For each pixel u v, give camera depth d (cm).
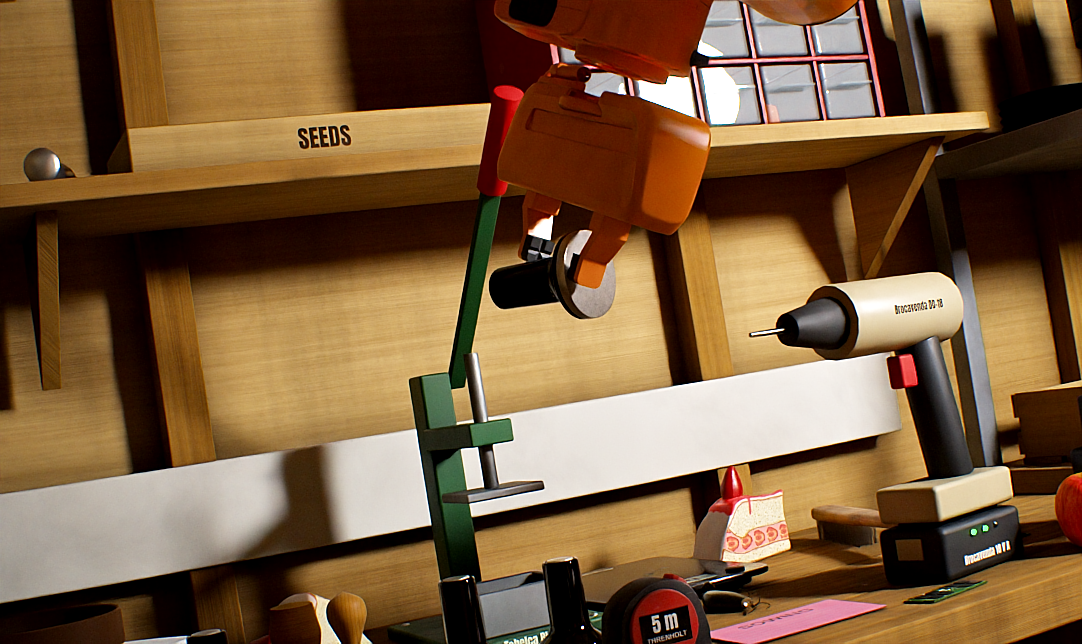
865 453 169.6
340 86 146.5
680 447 153.5
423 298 147.6
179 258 133.2
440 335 148.0
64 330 131.5
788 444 159.6
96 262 133.5
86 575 125.3
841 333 108.2
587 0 85.8
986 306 180.9
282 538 133.7
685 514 157.9
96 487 126.7
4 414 128.1
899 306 110.6
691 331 157.3
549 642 105.6
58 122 133.4
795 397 160.8
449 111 128.5
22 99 132.2
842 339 108.7
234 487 132.3
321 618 113.0
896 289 111.8
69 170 121.9
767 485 163.0
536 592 114.9
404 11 150.6
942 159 169.3
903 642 96.7
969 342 169.6
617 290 157.6
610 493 154.2
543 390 152.3
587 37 85.7
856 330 108.0
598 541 152.9
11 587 122.3
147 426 133.8
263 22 143.6
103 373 132.6
